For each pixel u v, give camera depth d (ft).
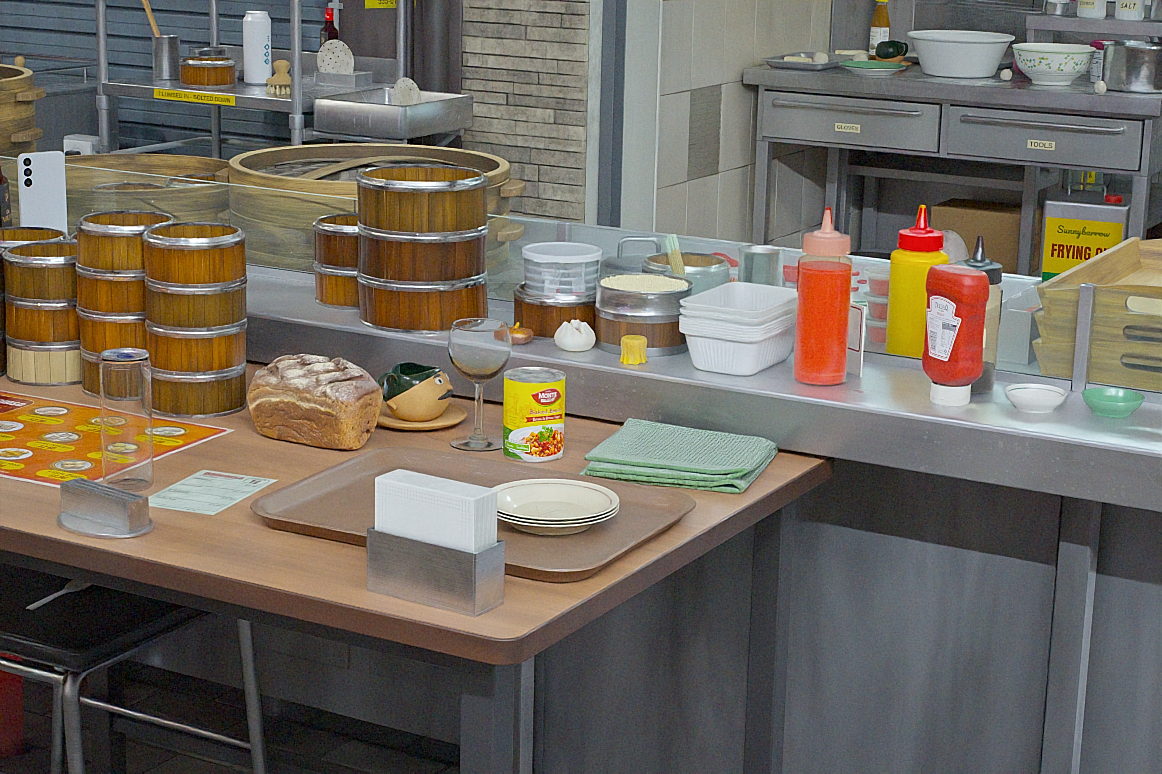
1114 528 8.807
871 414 8.586
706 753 9.999
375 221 9.609
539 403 8.575
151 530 7.675
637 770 10.209
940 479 9.144
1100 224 19.495
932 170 22.062
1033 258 22.139
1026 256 21.586
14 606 9.710
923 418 8.479
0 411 9.194
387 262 9.614
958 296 8.470
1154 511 8.710
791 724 9.744
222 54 17.528
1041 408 8.509
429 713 11.505
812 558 9.521
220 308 9.096
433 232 9.553
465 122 16.434
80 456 8.555
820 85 19.905
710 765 10.002
